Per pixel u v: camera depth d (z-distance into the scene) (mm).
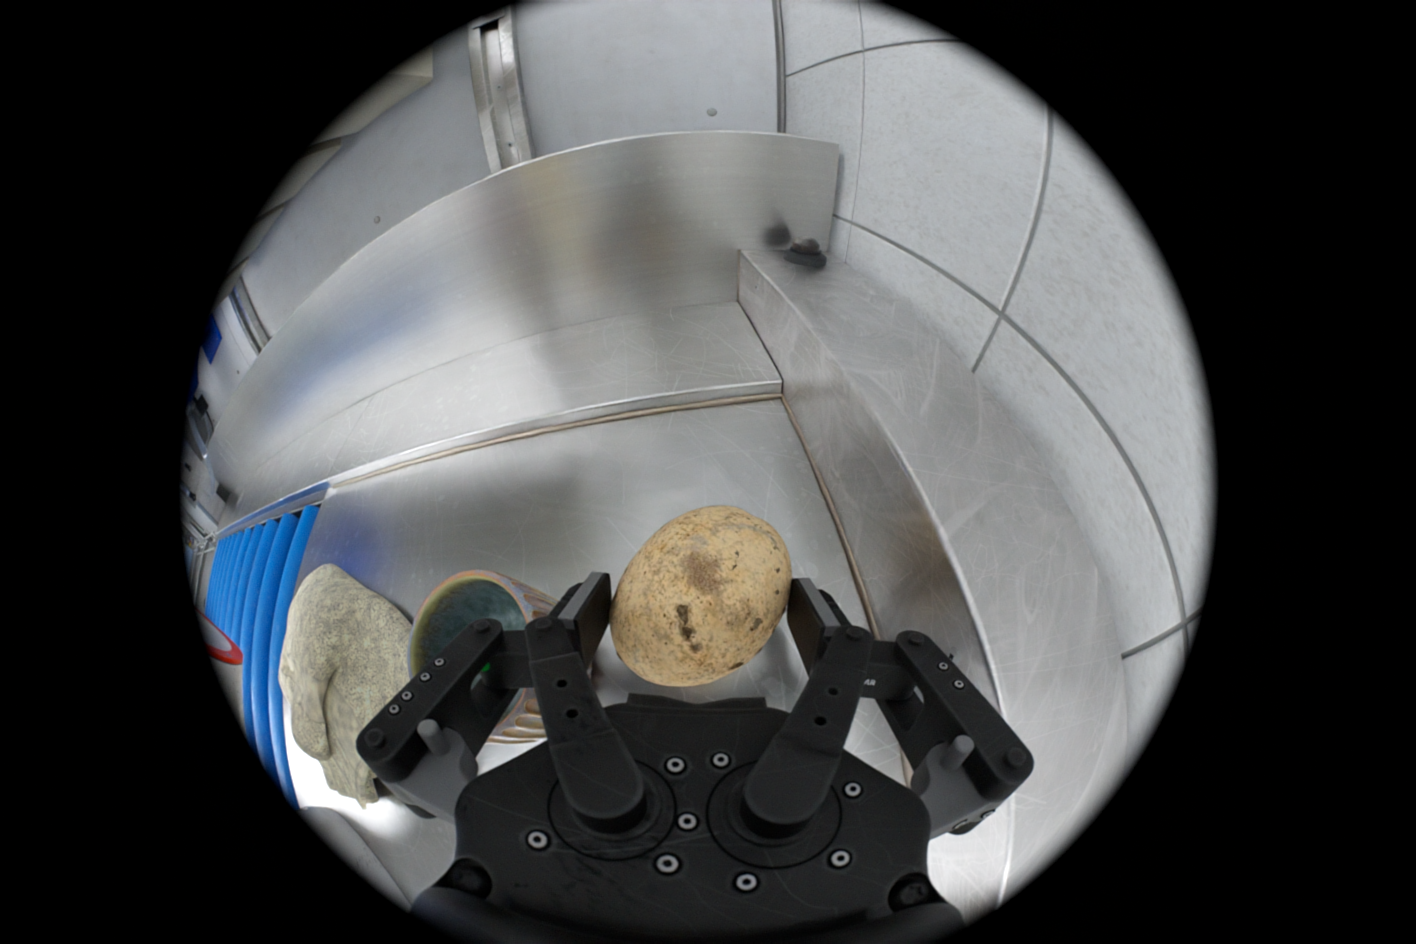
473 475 220
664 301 314
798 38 108
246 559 167
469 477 219
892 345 162
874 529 141
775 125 252
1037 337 102
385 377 294
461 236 202
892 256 201
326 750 64
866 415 134
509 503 203
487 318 284
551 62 129
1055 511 93
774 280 218
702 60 164
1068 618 66
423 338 275
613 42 122
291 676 94
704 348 266
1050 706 51
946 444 117
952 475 108
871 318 182
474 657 64
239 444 209
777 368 246
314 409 275
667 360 258
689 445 222
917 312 198
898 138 123
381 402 285
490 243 219
